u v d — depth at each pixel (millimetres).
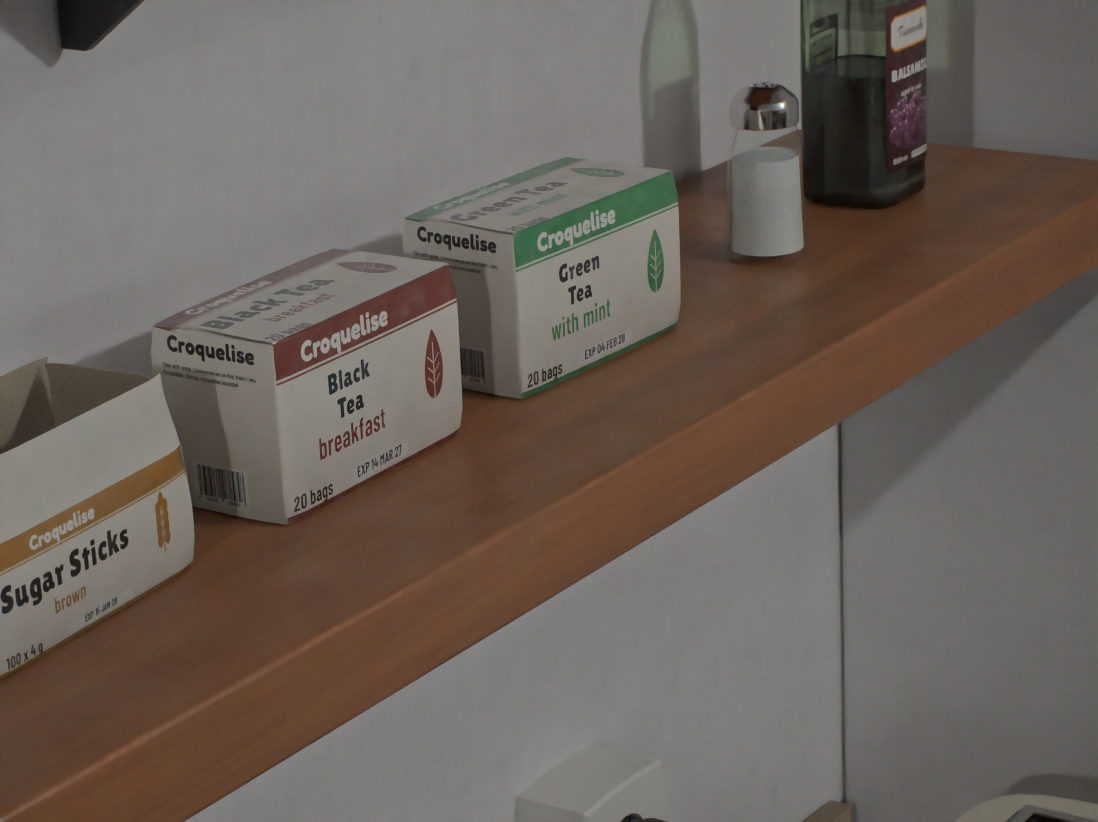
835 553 1847
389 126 1403
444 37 1428
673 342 1343
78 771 953
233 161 1314
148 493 1083
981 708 1823
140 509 1080
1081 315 1699
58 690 1014
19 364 1222
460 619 1116
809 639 1837
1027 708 1803
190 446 1164
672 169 1618
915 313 1387
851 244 1478
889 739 1872
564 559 1170
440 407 1222
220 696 1006
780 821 1844
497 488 1177
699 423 1240
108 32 1195
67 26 1203
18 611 1027
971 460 1773
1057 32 1654
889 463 1808
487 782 1563
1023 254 1474
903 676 1850
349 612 1065
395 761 1490
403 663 1090
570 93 1524
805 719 1850
